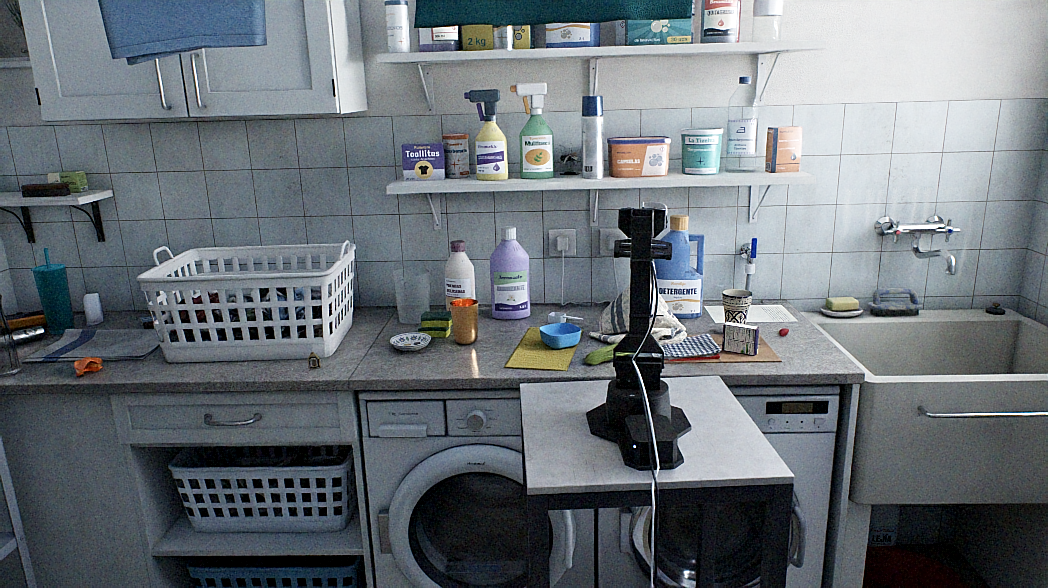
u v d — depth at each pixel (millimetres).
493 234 2360
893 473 1895
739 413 1586
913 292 2303
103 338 2177
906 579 2385
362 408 1908
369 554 2019
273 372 1896
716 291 2387
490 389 1880
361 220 2362
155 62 1903
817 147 2253
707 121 2243
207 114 1971
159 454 2096
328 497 2055
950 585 2273
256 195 2351
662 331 1971
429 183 2115
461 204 2337
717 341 2013
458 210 2342
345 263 2093
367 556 2021
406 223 2359
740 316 2017
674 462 1373
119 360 2013
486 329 2179
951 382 1823
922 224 2247
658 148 2093
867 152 2252
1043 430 1849
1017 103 2199
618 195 2313
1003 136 2226
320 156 2310
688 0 1172
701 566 1894
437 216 2345
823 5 2150
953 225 2304
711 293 2390
